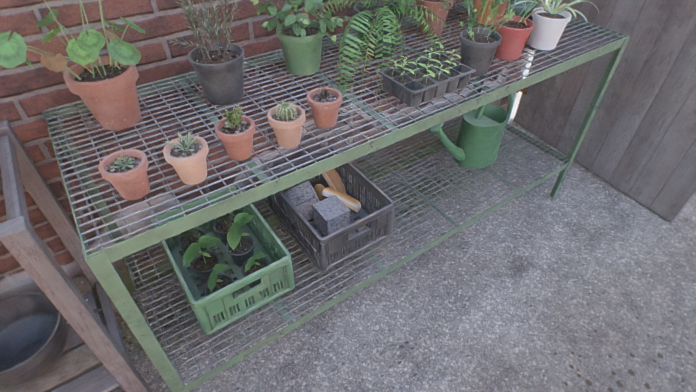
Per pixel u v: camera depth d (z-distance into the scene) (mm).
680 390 1358
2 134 1030
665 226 1907
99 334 1024
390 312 1561
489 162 1823
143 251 1458
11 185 893
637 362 1427
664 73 1737
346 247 1465
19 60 777
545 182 2129
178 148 854
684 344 1478
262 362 1413
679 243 1831
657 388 1362
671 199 1875
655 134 1846
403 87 1095
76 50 818
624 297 1621
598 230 1884
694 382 1378
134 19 1098
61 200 1252
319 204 1476
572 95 2139
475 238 1840
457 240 1831
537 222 1917
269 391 1342
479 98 1166
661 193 1905
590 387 1363
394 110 1903
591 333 1506
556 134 2301
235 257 1352
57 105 1106
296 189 1530
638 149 1933
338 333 1495
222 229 1430
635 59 1819
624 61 1862
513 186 1743
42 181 1146
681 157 1783
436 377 1382
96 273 756
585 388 1360
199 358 1421
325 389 1349
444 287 1647
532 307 1583
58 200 1247
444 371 1397
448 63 1209
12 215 827
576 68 2073
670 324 1536
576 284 1664
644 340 1488
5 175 918
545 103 2299
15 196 868
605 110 2011
